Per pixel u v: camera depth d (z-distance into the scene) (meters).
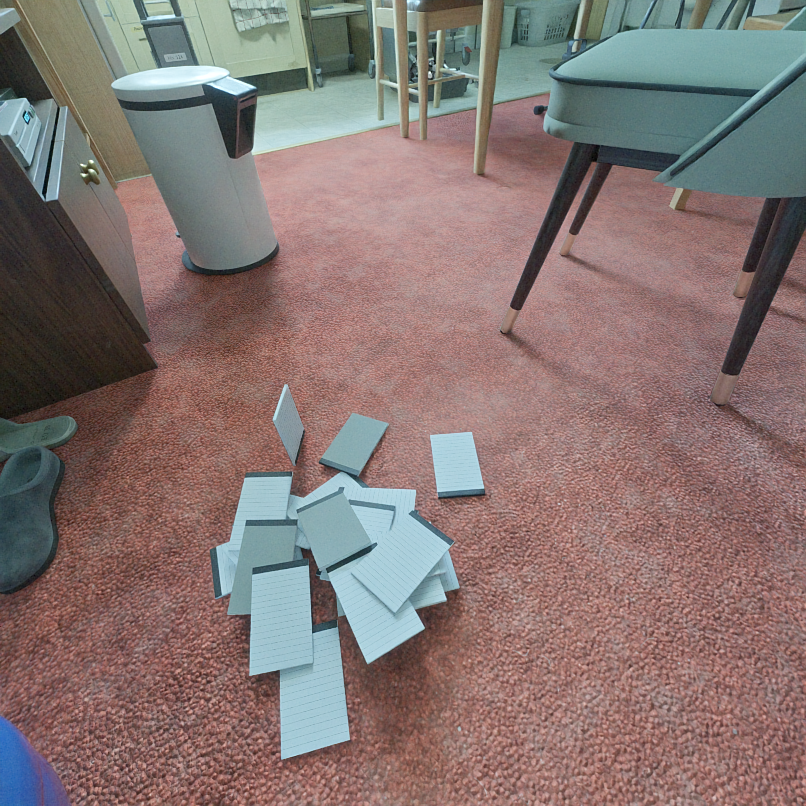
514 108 2.202
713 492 0.639
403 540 0.561
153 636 0.539
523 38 3.502
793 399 0.757
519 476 0.675
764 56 0.532
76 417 0.813
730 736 0.445
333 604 0.555
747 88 0.485
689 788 0.419
